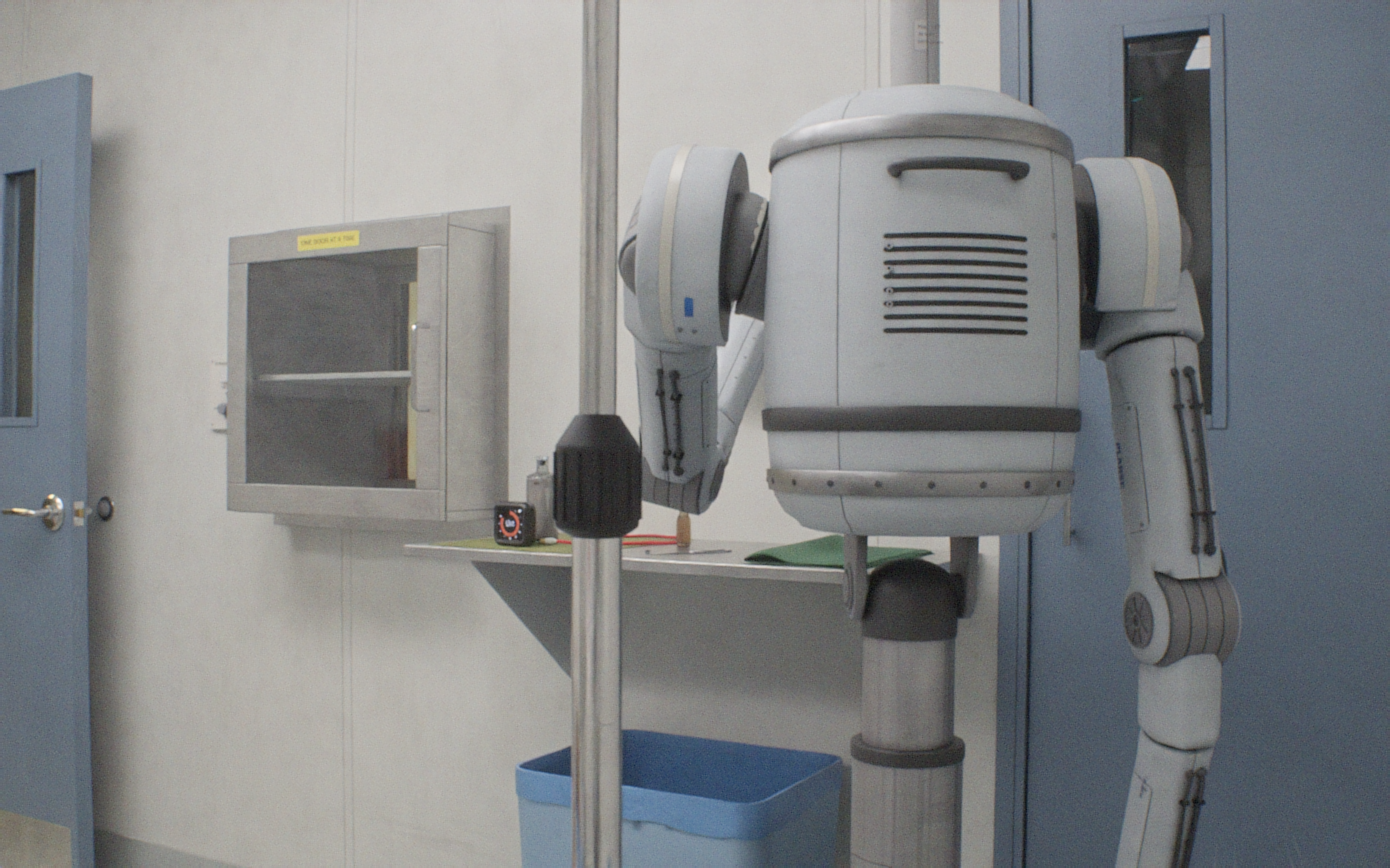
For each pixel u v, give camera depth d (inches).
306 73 115.50
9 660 124.51
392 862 111.09
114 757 128.77
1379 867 74.84
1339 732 76.01
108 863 129.33
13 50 136.85
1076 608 83.58
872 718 54.55
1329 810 76.23
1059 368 49.55
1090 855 83.10
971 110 48.11
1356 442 75.59
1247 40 78.29
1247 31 78.28
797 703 92.95
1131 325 53.84
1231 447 79.02
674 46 97.49
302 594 115.83
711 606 96.20
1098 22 82.62
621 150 99.72
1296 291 77.15
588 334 25.34
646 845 80.68
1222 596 52.02
